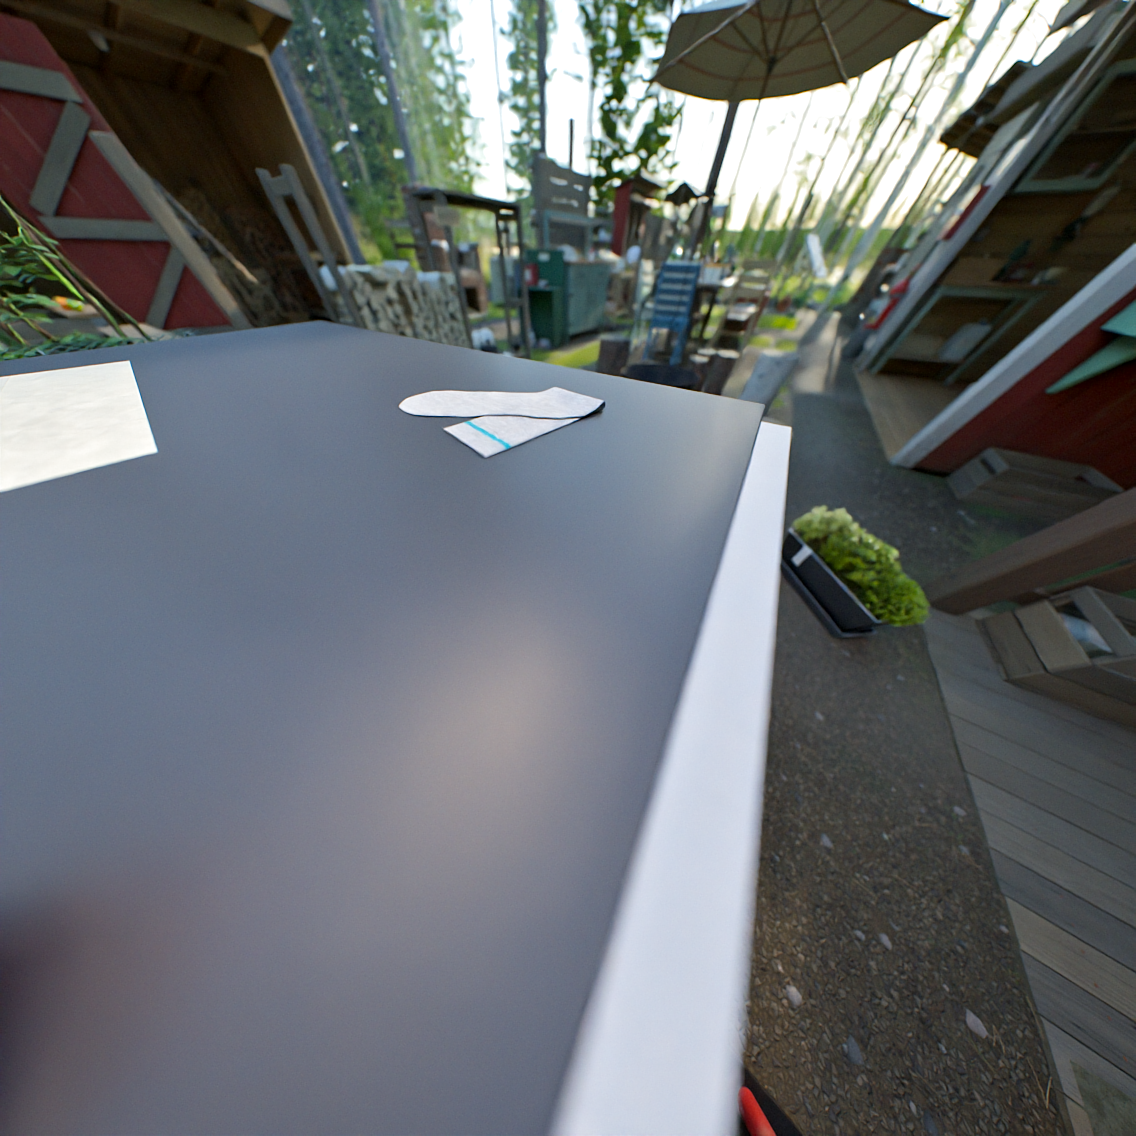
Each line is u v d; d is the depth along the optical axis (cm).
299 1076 5.2
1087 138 208.2
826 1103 44.3
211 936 6.2
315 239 144.2
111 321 68.3
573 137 422.9
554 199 337.5
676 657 10.7
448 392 29.6
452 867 7.0
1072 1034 48.3
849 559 91.8
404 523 15.7
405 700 9.5
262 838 7.3
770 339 452.7
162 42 273.1
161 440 21.9
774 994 50.8
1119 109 197.9
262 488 17.8
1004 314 270.2
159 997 5.7
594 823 7.5
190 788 7.9
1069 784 71.5
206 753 8.5
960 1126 43.2
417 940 6.2
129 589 12.4
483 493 17.8
